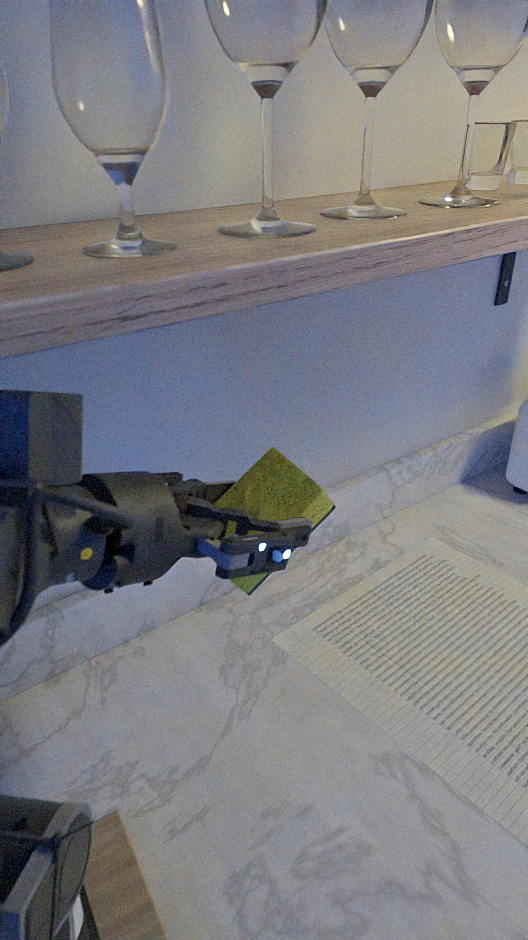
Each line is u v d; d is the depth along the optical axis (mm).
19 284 345
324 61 614
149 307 359
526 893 496
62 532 370
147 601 722
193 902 492
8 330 319
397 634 733
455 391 953
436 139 736
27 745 613
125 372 616
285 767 589
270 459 533
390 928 476
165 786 574
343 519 879
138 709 647
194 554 429
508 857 519
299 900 492
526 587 802
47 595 663
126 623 716
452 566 839
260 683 673
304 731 622
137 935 462
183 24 526
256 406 731
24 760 599
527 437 934
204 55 545
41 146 498
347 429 841
